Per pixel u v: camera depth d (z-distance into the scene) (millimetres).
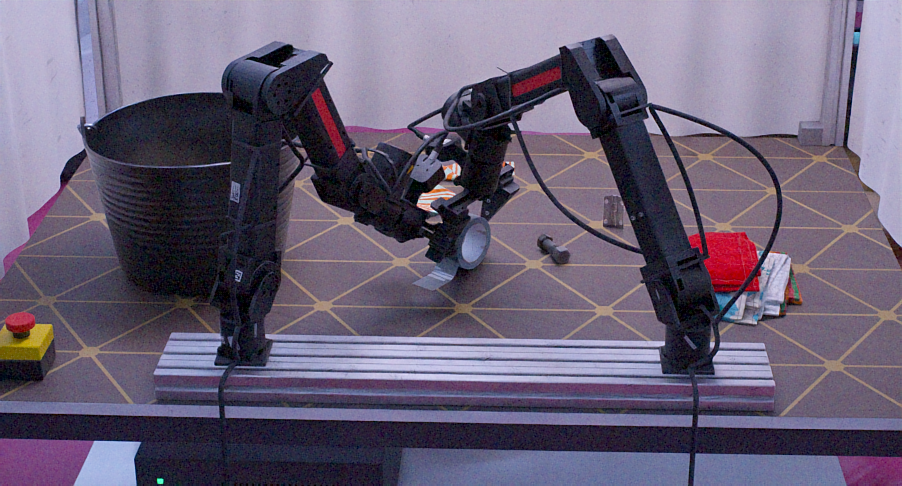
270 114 2110
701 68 3058
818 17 3006
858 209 2775
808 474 2941
